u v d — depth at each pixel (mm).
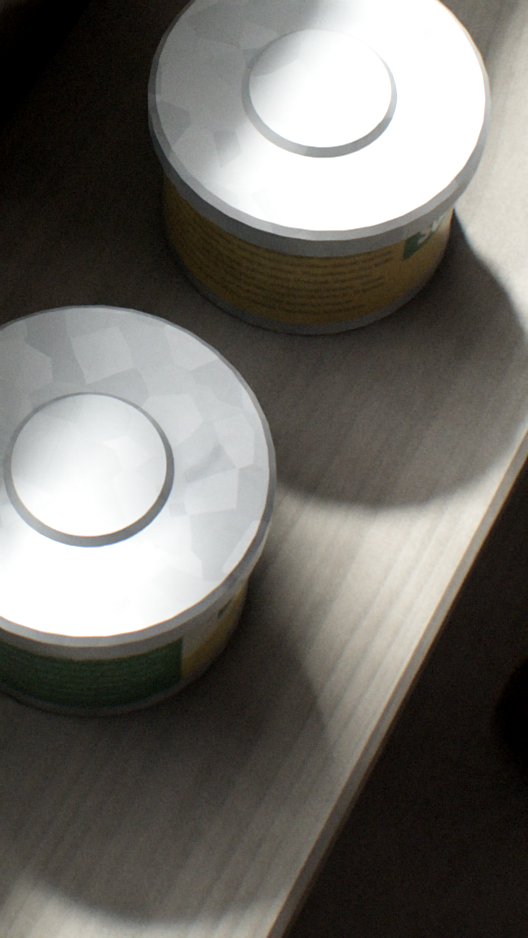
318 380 701
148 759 642
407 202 658
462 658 1041
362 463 687
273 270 681
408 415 695
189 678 650
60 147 744
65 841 631
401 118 674
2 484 616
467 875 992
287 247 659
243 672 655
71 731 646
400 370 702
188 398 627
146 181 737
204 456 619
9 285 718
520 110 749
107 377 632
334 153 667
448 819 1004
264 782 639
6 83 767
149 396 629
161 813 635
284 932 625
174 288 717
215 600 600
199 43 686
